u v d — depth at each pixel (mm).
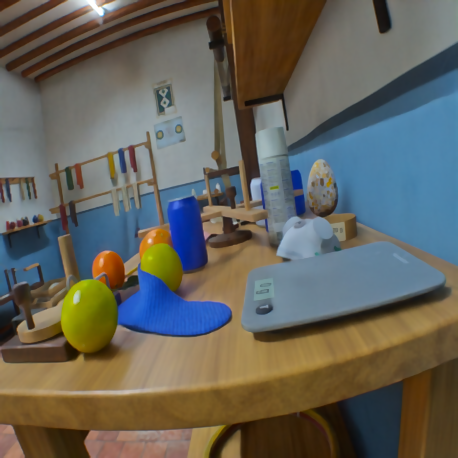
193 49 3617
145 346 298
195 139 3768
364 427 707
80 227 3988
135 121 3767
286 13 592
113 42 3444
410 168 379
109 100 3742
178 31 3591
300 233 438
